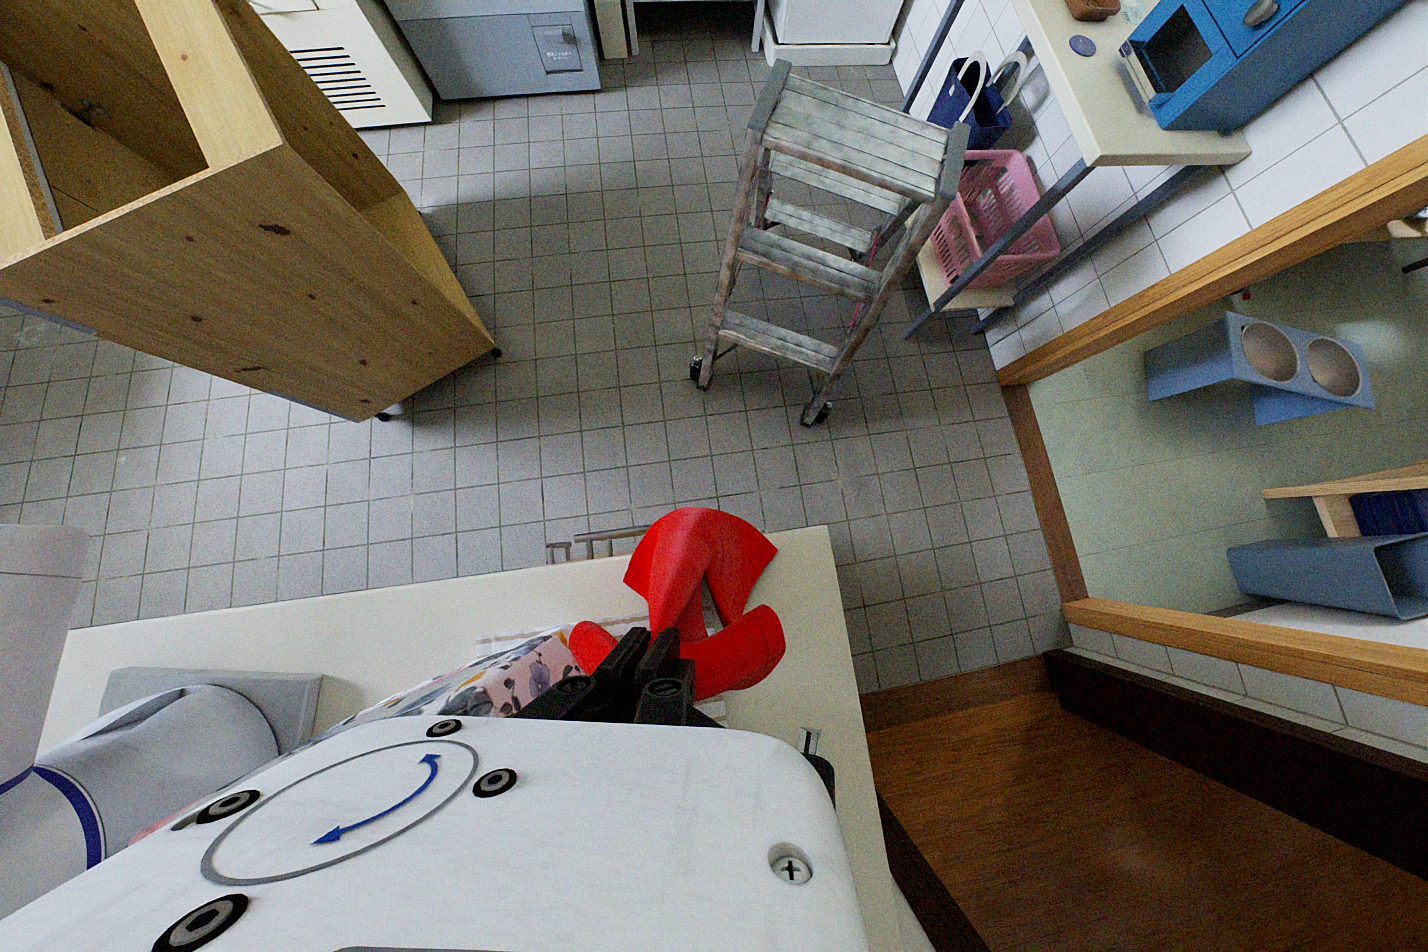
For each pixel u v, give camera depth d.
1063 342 1.197
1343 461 1.524
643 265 1.483
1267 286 1.691
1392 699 0.650
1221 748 0.815
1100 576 1.349
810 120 0.724
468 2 1.277
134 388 1.260
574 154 1.573
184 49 0.615
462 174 1.520
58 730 0.362
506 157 1.549
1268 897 1.161
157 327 0.685
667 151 1.607
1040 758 1.210
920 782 1.174
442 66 1.444
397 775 0.055
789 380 1.423
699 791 0.053
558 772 0.056
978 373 1.484
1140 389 1.523
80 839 0.245
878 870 0.388
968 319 1.532
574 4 1.329
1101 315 1.072
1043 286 1.209
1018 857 1.145
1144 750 1.234
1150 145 0.717
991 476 1.400
